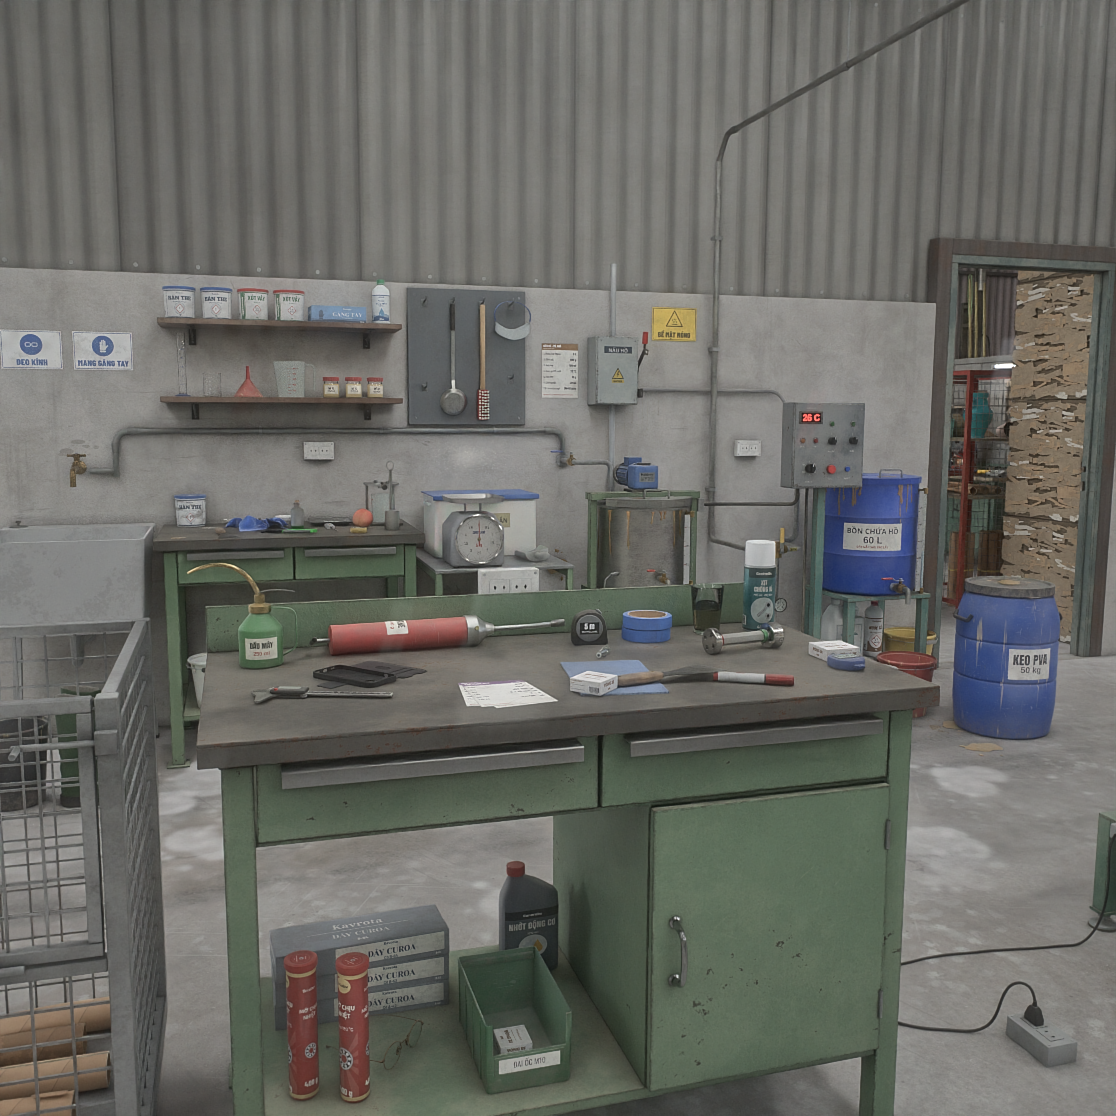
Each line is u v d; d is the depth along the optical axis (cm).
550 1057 178.0
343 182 450.3
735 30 490.9
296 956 174.4
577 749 163.0
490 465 475.6
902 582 480.5
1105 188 559.4
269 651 191.3
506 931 211.2
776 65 500.0
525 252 478.2
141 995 178.5
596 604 225.3
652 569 441.4
